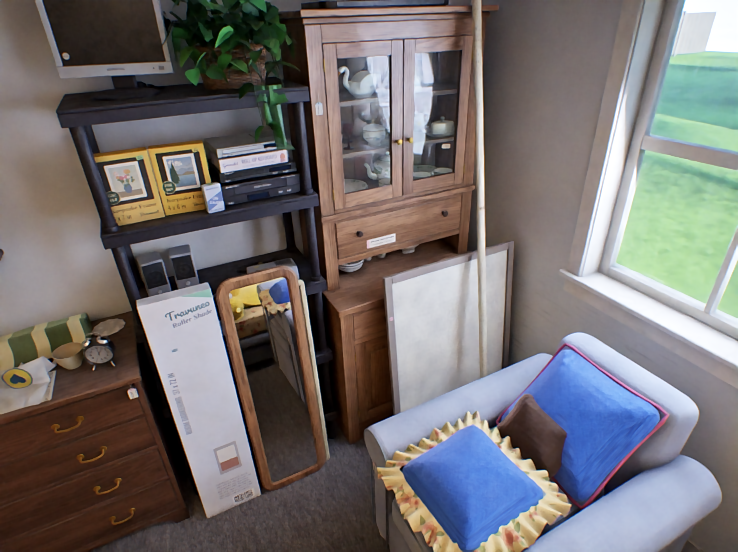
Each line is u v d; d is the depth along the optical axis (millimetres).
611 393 1497
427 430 1643
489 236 2468
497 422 1725
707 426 1645
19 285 1787
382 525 1847
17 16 1455
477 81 1831
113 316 1982
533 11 1857
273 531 2007
